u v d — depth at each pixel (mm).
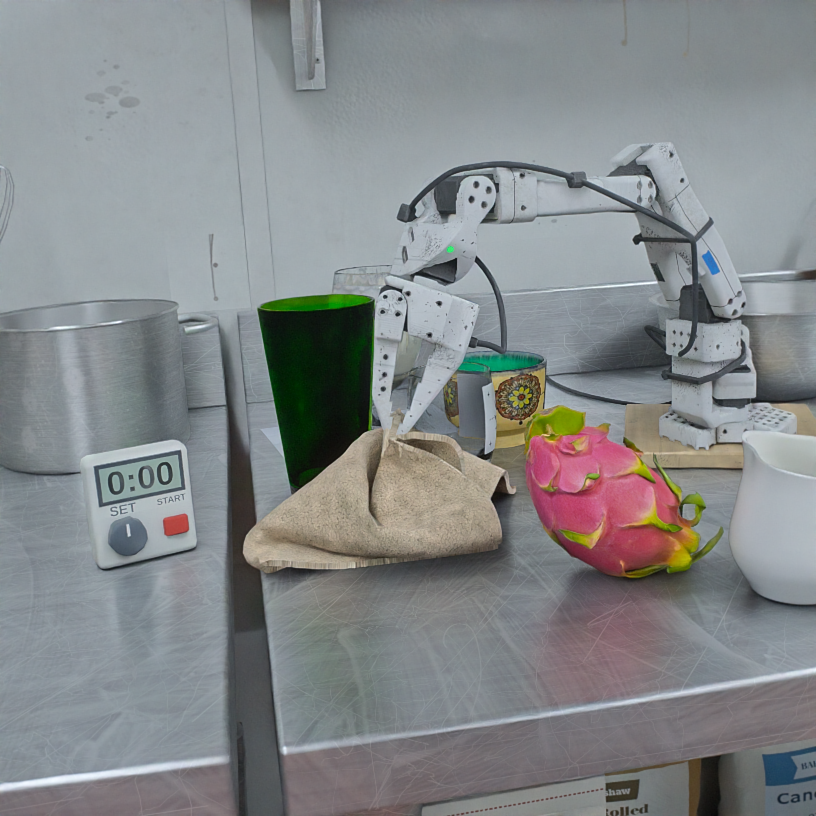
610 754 475
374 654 527
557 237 1168
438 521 638
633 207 673
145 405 899
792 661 494
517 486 784
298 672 513
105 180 1069
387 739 453
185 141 1074
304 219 1114
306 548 658
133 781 436
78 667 530
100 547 655
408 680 499
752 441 583
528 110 1129
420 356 1136
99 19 1032
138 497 660
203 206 1092
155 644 552
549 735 467
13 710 489
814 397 1002
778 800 1165
